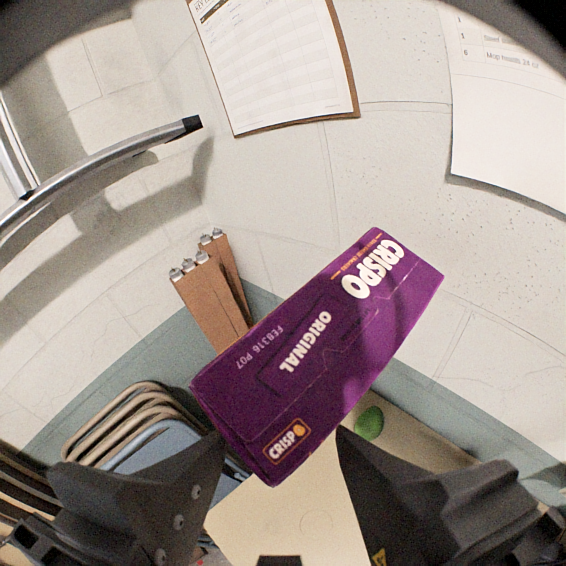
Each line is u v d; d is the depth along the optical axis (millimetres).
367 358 106
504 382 208
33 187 281
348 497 361
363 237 142
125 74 271
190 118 282
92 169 235
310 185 291
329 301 121
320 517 349
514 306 160
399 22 67
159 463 73
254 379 106
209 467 88
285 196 341
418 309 115
